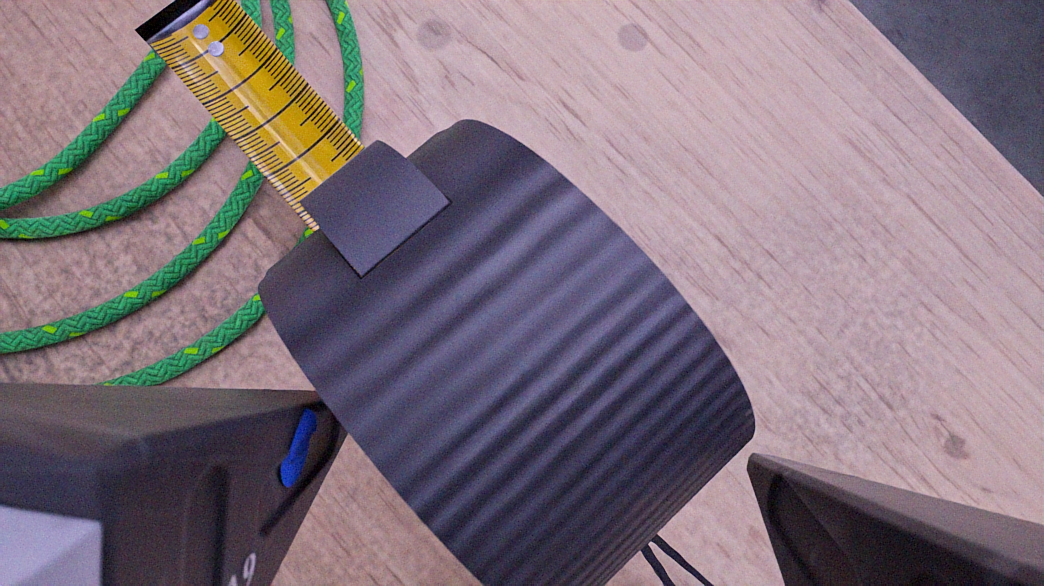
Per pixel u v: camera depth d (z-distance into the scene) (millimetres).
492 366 71
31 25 189
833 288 188
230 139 186
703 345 75
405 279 76
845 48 203
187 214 181
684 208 190
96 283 176
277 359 175
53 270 176
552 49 197
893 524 58
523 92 194
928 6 1252
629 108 195
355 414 71
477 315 73
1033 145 1208
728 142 194
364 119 189
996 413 184
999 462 181
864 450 179
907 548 56
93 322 169
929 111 200
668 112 195
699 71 198
